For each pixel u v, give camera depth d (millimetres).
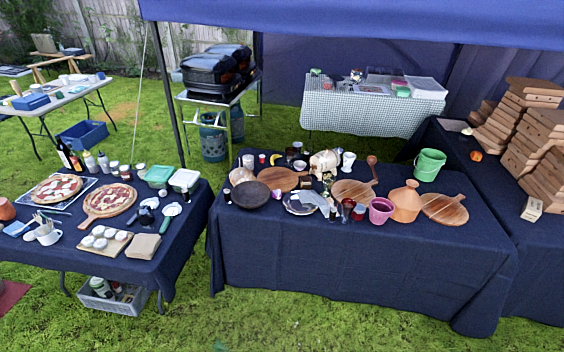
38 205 1640
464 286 1682
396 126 3623
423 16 1265
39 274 2072
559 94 2174
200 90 2864
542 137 1915
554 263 1603
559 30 1234
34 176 2989
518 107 2220
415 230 1604
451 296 1752
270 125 4195
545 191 1811
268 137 3965
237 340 1752
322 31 1406
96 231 1452
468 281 1658
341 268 1757
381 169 2103
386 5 1250
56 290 1968
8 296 1926
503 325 1915
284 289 2023
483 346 1799
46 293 1963
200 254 2269
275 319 1876
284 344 1758
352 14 1306
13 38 5946
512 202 1849
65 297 1929
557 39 1265
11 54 6280
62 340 1708
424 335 1835
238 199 1715
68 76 3256
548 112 1999
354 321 1887
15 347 1658
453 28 1303
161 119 4222
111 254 1377
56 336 1725
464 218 1679
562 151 1809
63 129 3873
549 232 1637
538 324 1919
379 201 1654
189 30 5602
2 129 3818
